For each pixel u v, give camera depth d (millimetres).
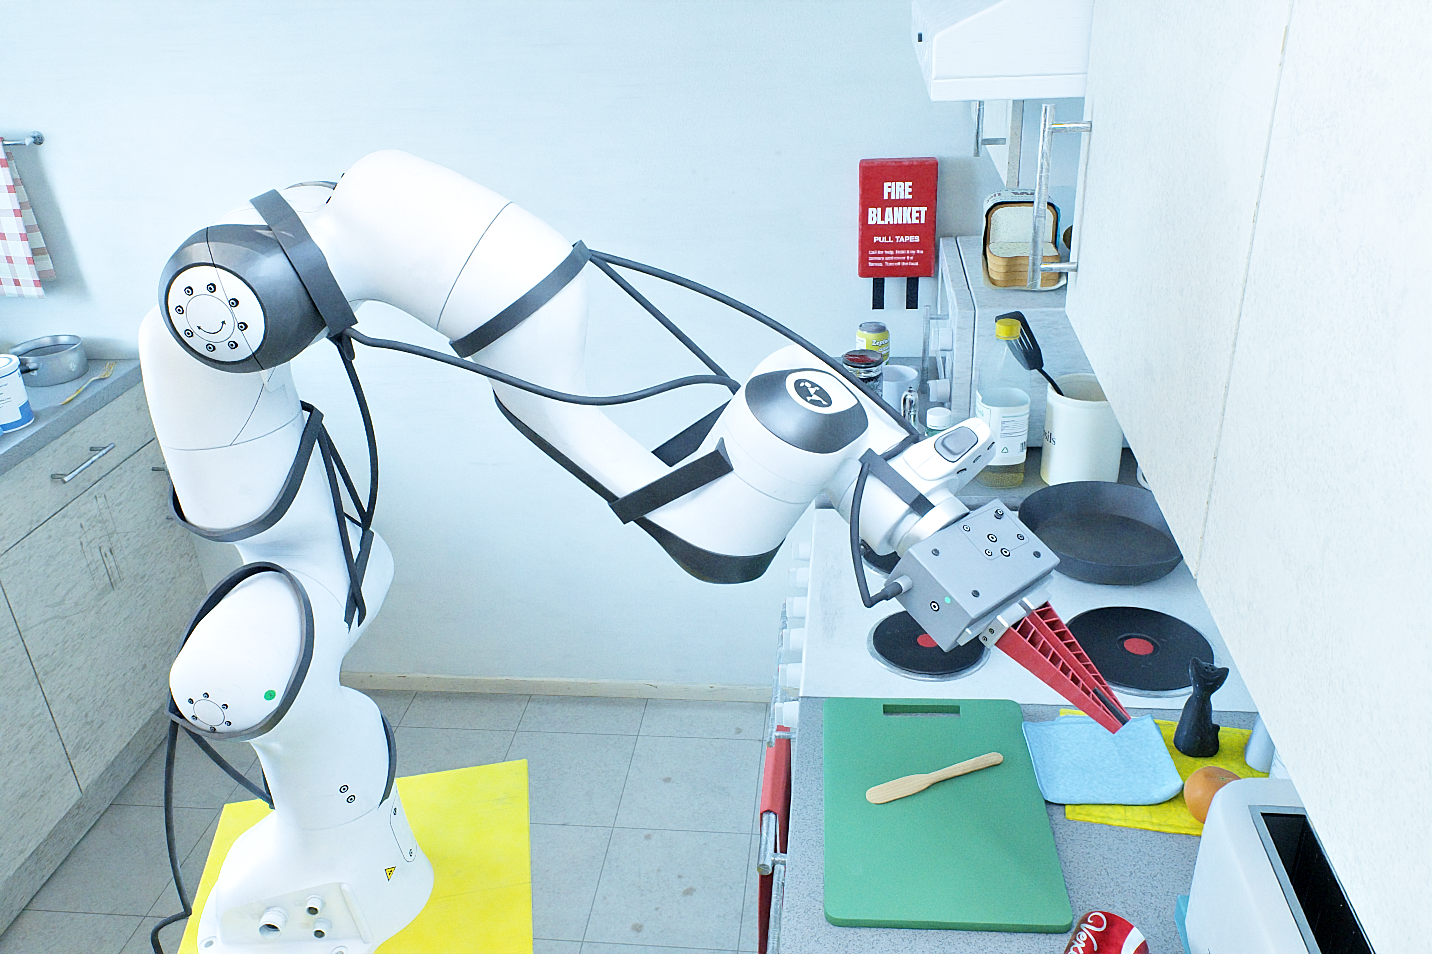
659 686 2817
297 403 925
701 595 2699
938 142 2171
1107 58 944
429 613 2814
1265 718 567
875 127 2172
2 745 2180
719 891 2281
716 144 2220
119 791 2626
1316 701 504
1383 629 441
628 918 2232
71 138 2366
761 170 2233
